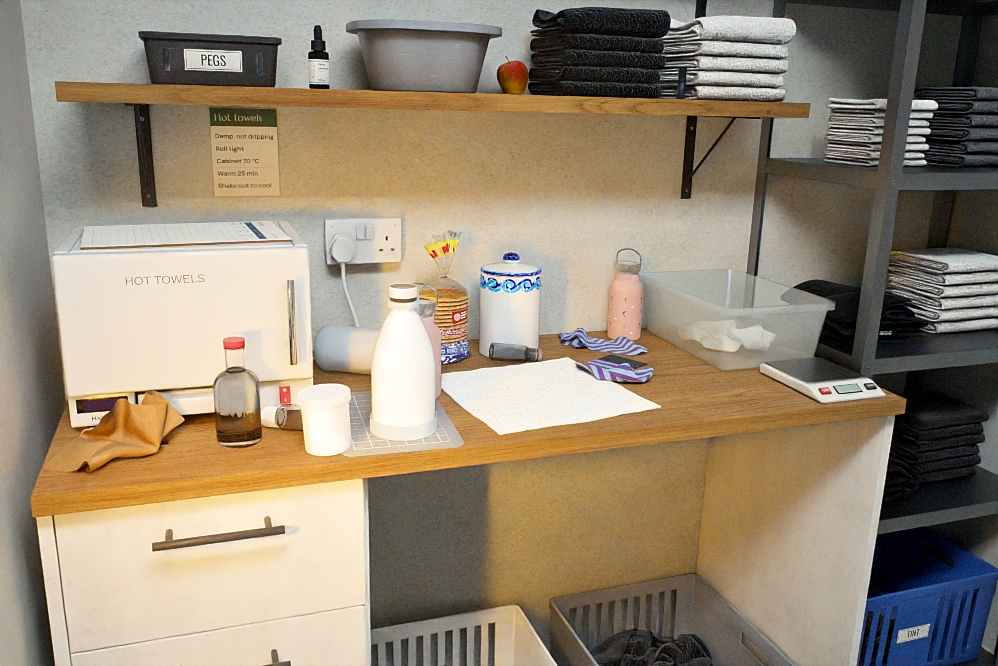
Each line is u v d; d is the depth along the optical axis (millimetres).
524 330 1681
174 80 1388
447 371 1609
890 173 1585
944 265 1855
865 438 1603
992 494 1951
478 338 1834
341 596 1275
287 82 1575
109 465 1164
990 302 1908
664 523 2129
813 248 2065
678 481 2110
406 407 1264
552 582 2062
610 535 2084
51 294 1513
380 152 1664
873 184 1625
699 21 1587
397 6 1605
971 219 2106
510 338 1678
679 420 1393
